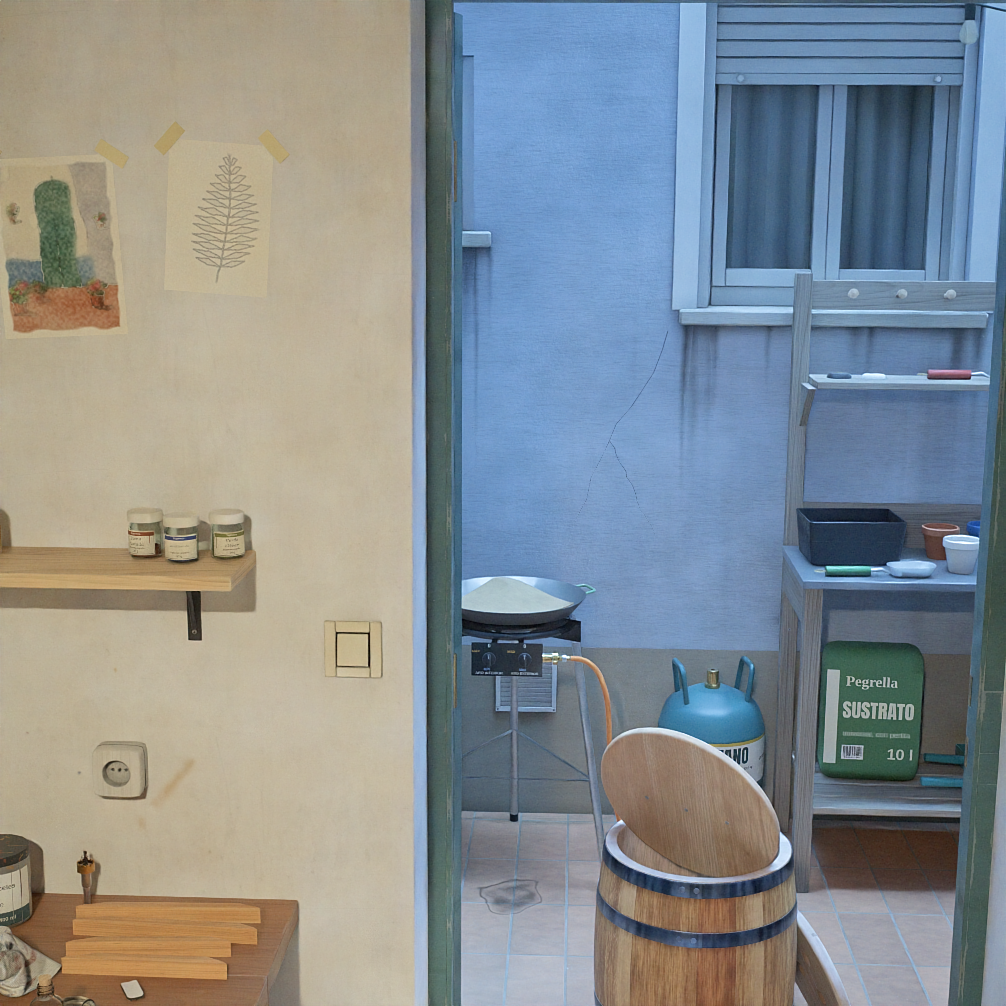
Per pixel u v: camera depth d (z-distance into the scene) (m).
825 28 4.248
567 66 4.234
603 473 4.445
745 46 4.266
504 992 3.589
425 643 2.352
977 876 2.407
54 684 2.210
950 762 4.304
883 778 4.248
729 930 3.069
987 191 4.240
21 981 1.968
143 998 1.968
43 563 2.069
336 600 2.168
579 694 4.065
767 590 4.488
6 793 2.246
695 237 4.299
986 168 4.228
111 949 2.072
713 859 3.237
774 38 4.259
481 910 4.005
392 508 2.139
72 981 2.010
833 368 4.358
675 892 3.067
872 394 4.367
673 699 4.334
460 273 2.398
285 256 2.079
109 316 2.104
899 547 4.095
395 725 2.199
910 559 4.189
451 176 2.241
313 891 2.253
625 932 3.141
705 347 4.363
